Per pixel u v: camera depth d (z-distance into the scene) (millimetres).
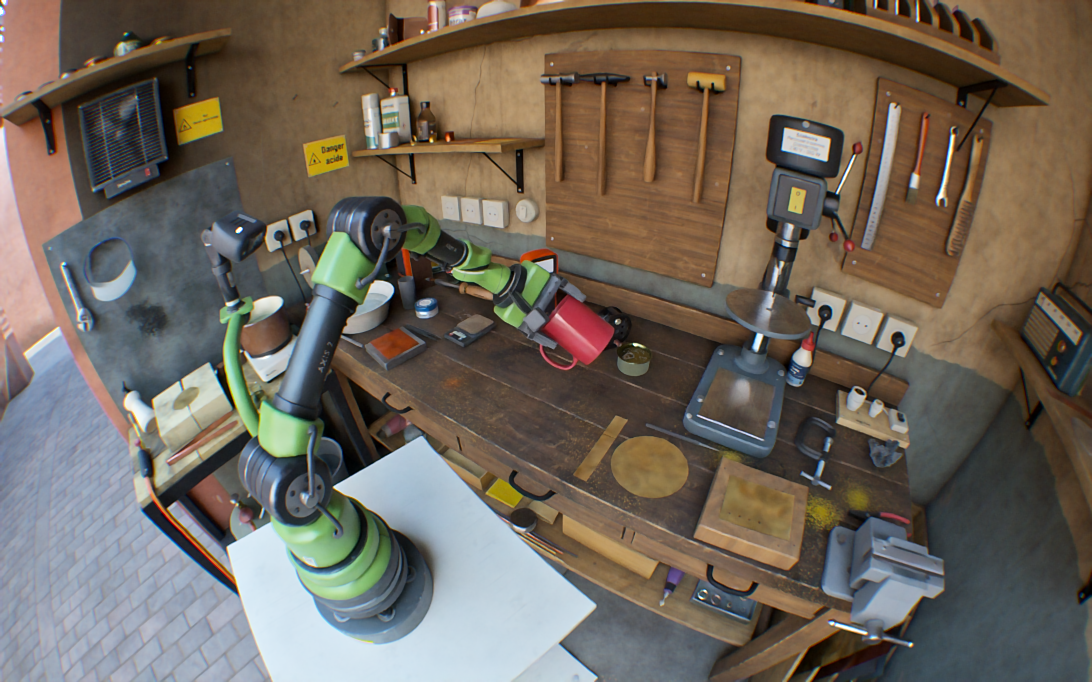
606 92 787
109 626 594
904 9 296
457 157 1181
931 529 682
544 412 766
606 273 1094
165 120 577
